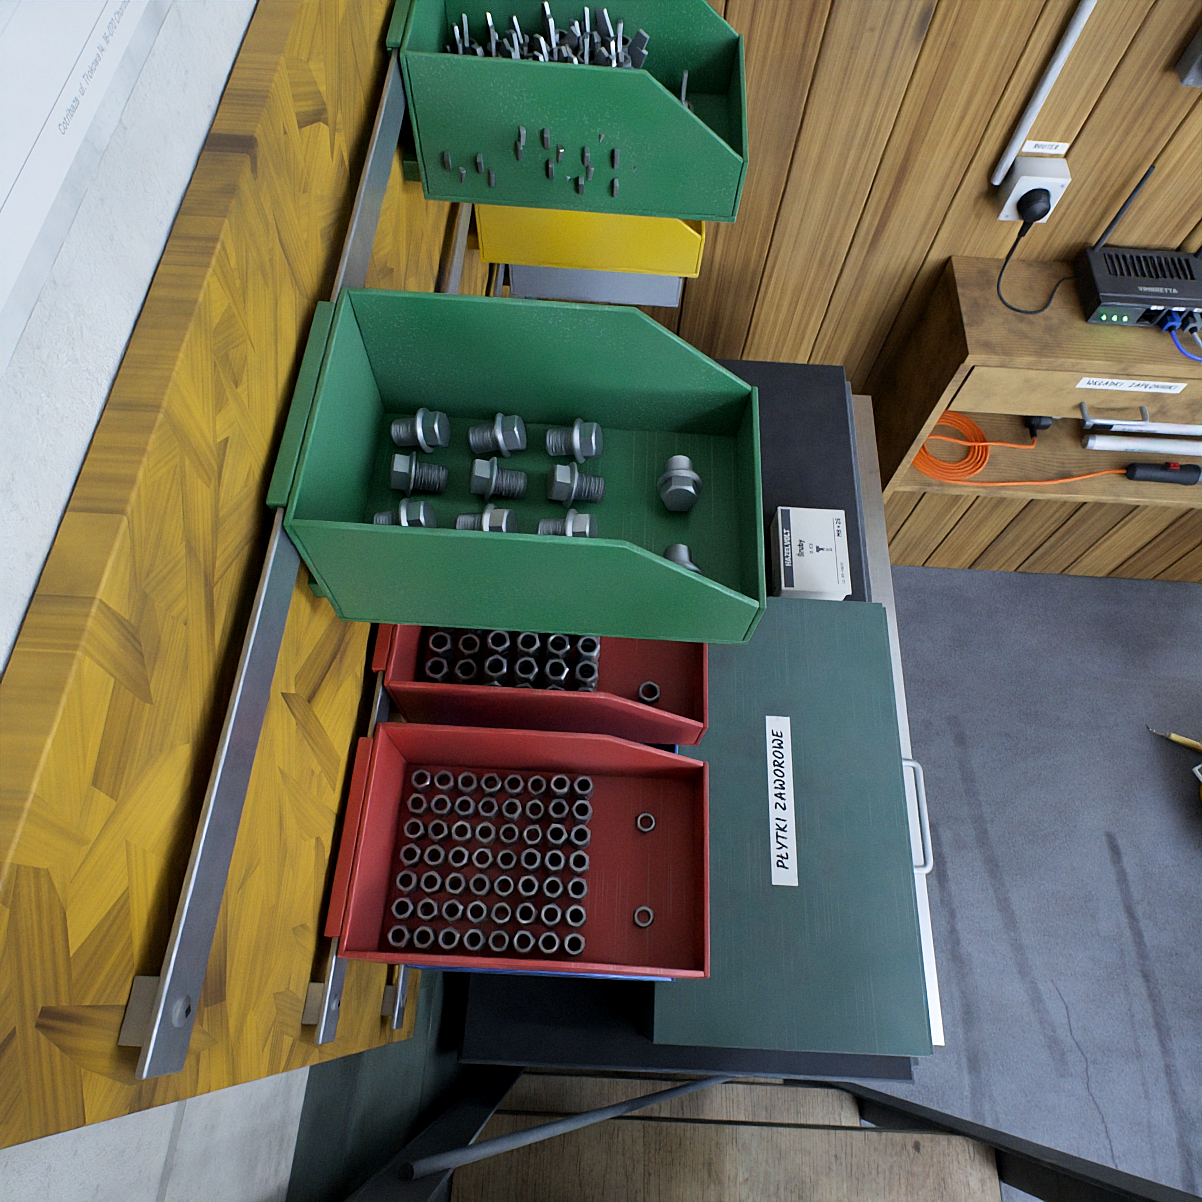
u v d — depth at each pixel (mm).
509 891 418
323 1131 430
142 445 205
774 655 789
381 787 395
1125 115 1015
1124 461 1476
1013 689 1952
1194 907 1757
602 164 408
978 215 1152
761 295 1301
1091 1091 1605
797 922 689
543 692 400
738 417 360
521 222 585
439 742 409
